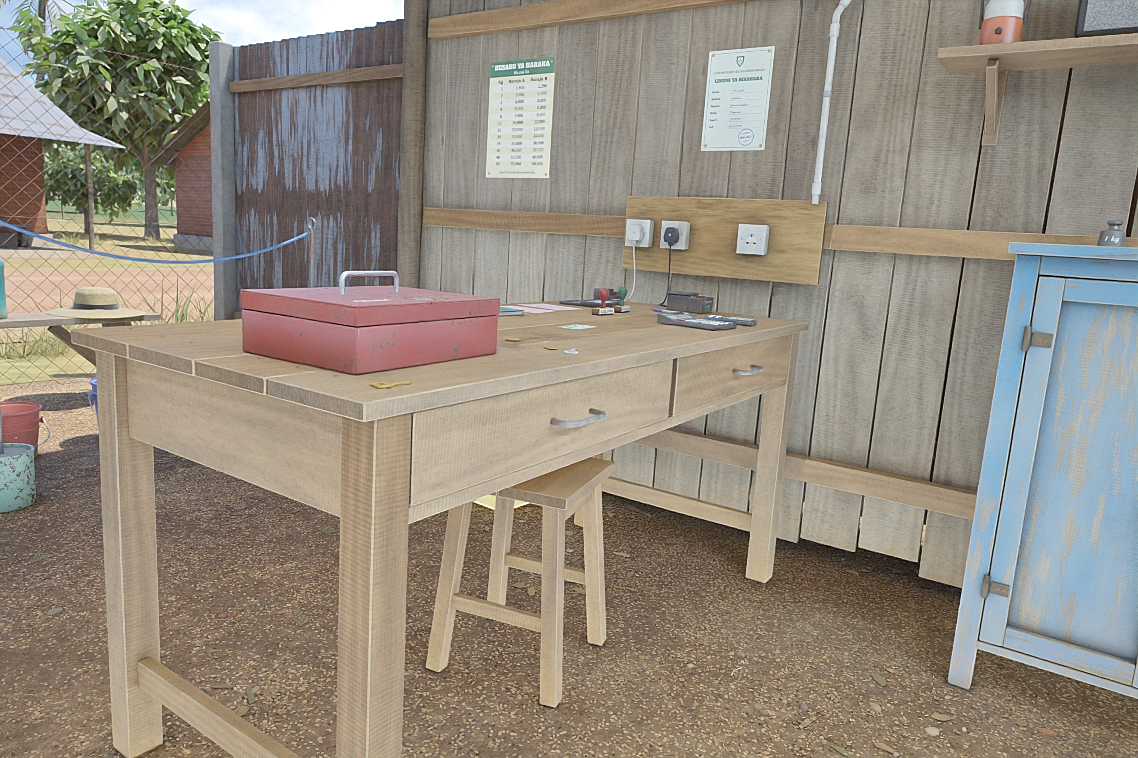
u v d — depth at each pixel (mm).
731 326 1820
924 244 2069
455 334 1145
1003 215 1994
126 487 1267
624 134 2594
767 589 2182
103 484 1284
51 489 2608
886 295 2178
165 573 2053
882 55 2117
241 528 2381
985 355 2053
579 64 2666
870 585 2251
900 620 2046
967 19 1993
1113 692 1760
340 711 973
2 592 1900
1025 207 1965
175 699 1262
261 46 4339
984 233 1985
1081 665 1603
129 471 1267
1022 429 1616
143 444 1279
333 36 4001
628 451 2724
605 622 1835
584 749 1451
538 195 2822
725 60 2368
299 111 4196
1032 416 1603
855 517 2296
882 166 2147
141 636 1326
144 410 1218
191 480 2781
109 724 1438
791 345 2099
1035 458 1628
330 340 1008
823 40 2200
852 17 2150
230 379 989
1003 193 1989
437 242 3133
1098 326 1541
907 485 2162
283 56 4227
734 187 2397
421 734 1465
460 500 1038
